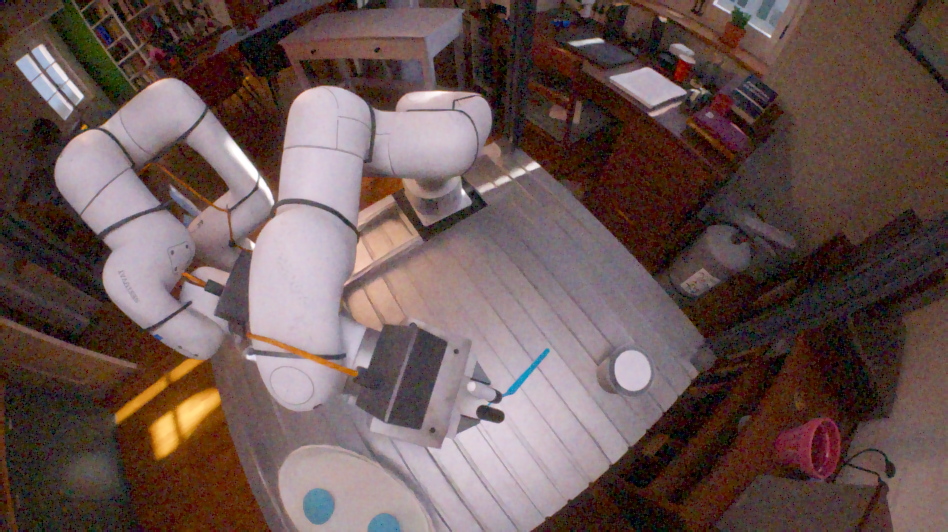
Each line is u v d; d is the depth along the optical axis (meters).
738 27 0.824
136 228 0.190
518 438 0.497
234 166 0.316
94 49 1.372
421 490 0.458
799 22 0.554
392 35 1.113
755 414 0.526
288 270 0.183
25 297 0.709
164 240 0.220
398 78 2.275
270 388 0.197
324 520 0.391
